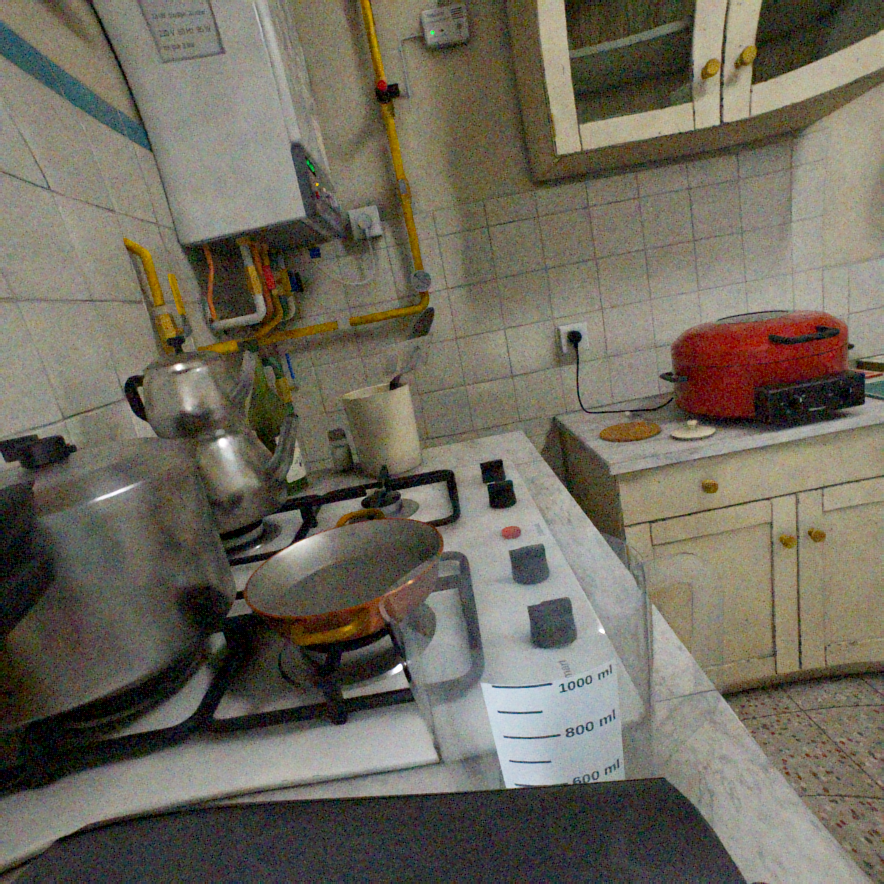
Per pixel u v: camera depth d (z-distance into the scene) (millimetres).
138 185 997
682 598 1352
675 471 1258
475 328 1690
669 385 1751
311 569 529
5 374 608
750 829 272
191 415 676
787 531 1305
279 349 1691
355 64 1498
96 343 783
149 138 1073
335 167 1567
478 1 1469
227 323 1218
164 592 411
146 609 400
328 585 496
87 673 380
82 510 363
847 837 1137
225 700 436
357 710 382
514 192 1596
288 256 1622
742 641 1390
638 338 1710
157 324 944
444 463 988
